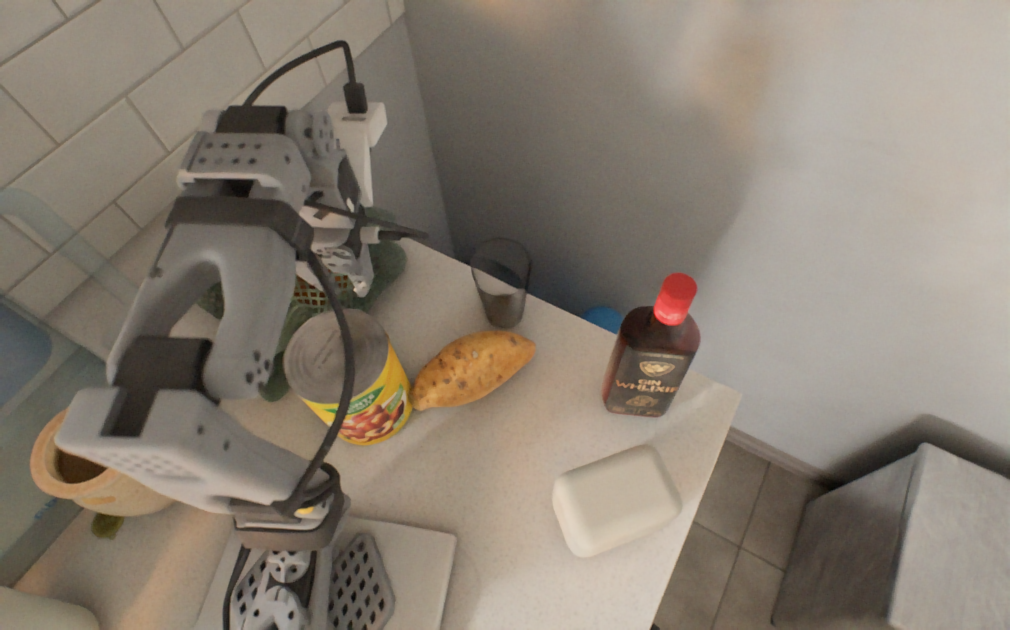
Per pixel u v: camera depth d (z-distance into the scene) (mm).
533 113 855
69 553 439
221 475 231
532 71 792
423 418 481
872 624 820
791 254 808
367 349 405
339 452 469
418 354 512
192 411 208
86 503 379
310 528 328
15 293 519
